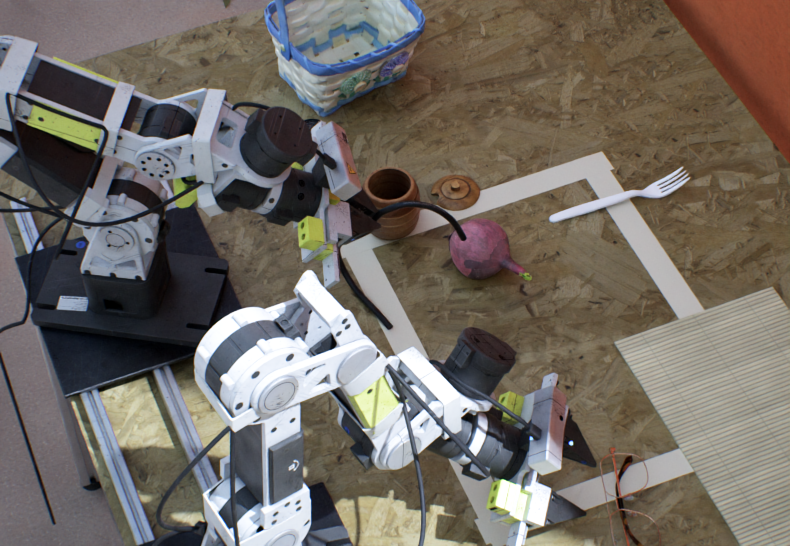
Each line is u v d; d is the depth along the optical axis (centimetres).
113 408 206.2
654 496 196.9
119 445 202.9
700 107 235.7
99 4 387.3
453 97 237.8
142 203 198.9
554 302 214.9
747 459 199.4
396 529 195.0
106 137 186.6
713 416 203.3
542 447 181.7
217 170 188.7
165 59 243.9
